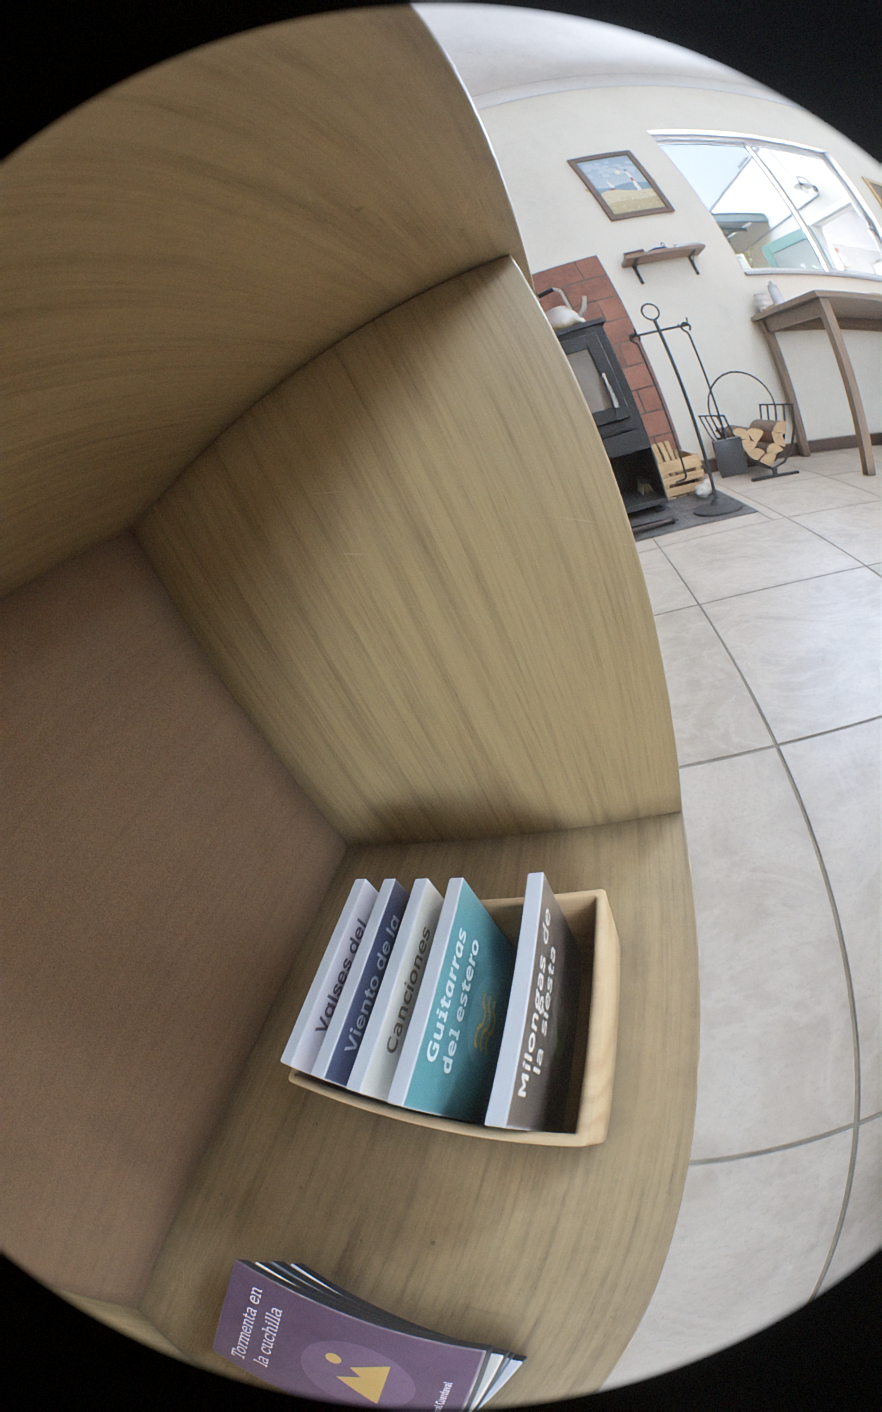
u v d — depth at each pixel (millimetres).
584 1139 126
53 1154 93
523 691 330
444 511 264
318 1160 204
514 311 175
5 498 117
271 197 58
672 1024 214
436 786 421
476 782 403
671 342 1346
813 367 1092
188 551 333
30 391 74
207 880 348
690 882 297
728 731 496
